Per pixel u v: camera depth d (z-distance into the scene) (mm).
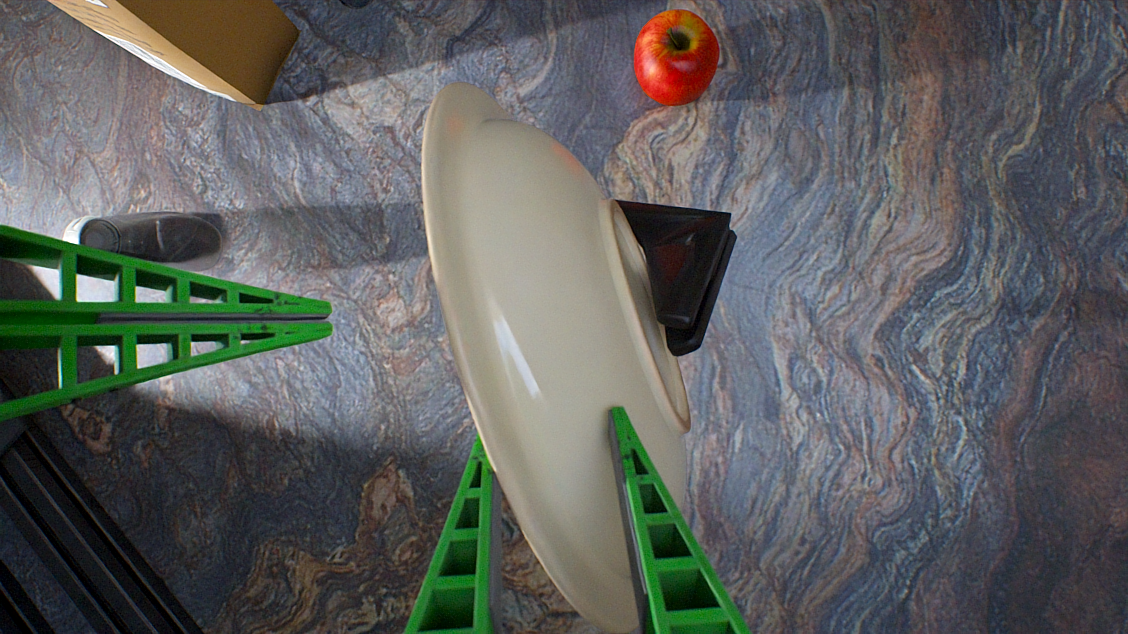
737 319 495
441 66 546
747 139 509
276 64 555
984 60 495
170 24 433
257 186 552
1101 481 453
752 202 503
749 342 492
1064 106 485
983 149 488
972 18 500
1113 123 479
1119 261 468
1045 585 449
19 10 603
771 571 472
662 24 465
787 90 510
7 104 592
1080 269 470
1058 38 491
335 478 516
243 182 554
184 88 572
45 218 573
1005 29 496
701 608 156
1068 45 489
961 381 471
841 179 498
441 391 514
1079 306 468
